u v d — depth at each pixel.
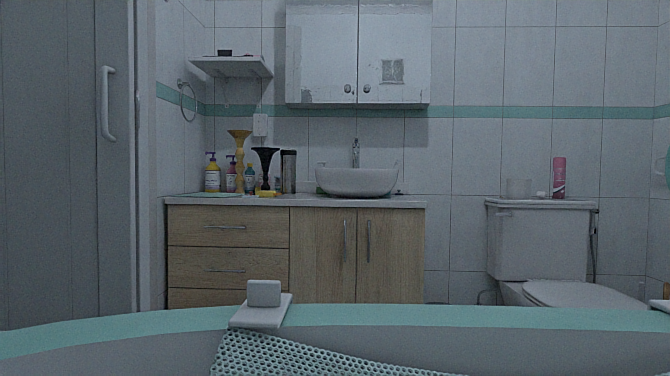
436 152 1.885
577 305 1.295
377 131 1.893
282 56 1.896
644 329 0.201
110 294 0.651
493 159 1.875
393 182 1.556
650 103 1.831
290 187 1.699
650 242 1.840
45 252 0.629
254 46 1.900
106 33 0.631
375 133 1.894
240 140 1.733
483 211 1.888
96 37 0.628
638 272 1.869
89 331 0.189
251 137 1.921
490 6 1.843
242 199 1.460
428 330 0.203
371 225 1.456
